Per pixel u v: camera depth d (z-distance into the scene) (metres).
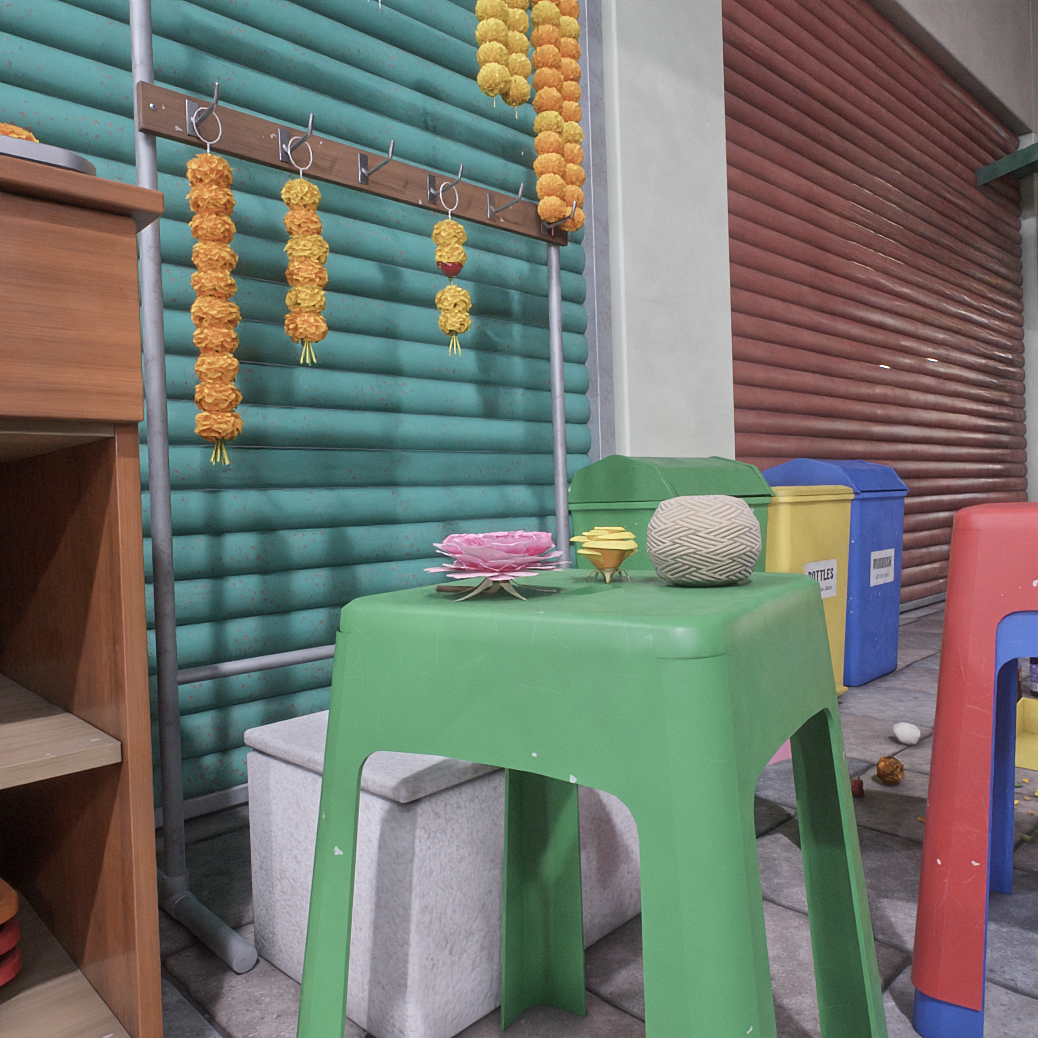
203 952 0.961
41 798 0.835
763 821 1.286
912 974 0.784
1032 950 0.908
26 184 0.565
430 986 0.768
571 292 2.045
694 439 2.276
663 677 0.424
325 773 0.551
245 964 0.914
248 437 1.461
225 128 1.089
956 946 0.752
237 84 1.452
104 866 0.690
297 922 0.882
